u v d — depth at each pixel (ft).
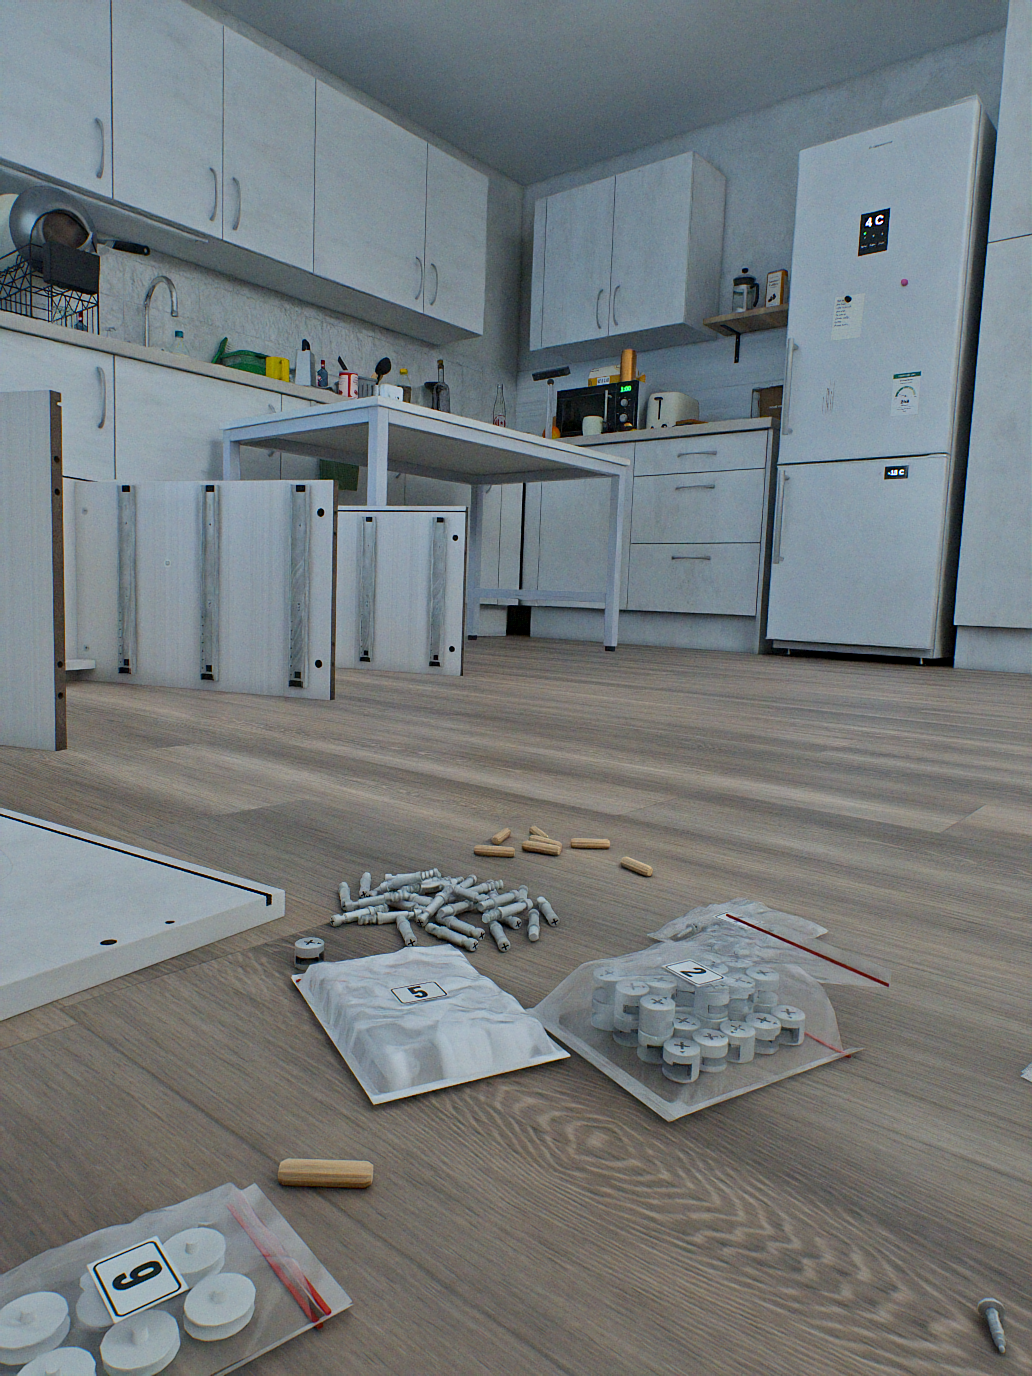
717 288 13.681
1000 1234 0.924
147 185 9.828
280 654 5.225
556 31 11.583
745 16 11.146
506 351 16.086
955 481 10.245
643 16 11.220
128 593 5.526
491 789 2.947
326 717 4.451
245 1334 0.765
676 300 13.076
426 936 1.666
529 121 13.803
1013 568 9.688
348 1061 1.192
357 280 12.122
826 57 11.914
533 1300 0.814
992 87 11.274
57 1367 0.692
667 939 1.668
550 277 14.482
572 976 1.378
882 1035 1.347
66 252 8.679
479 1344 0.764
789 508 11.030
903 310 10.060
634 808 2.755
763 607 11.600
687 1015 1.295
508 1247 0.879
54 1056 1.199
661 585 12.460
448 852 2.212
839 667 9.675
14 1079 1.140
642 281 13.416
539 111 13.508
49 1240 0.865
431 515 6.933
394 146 12.384
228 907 1.630
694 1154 1.039
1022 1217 0.952
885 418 10.250
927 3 10.781
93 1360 0.710
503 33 11.666
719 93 12.850
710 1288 0.837
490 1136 1.058
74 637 5.687
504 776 3.167
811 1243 0.901
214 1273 0.822
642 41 11.722
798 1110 1.138
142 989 1.406
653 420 12.938
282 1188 0.953
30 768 3.000
